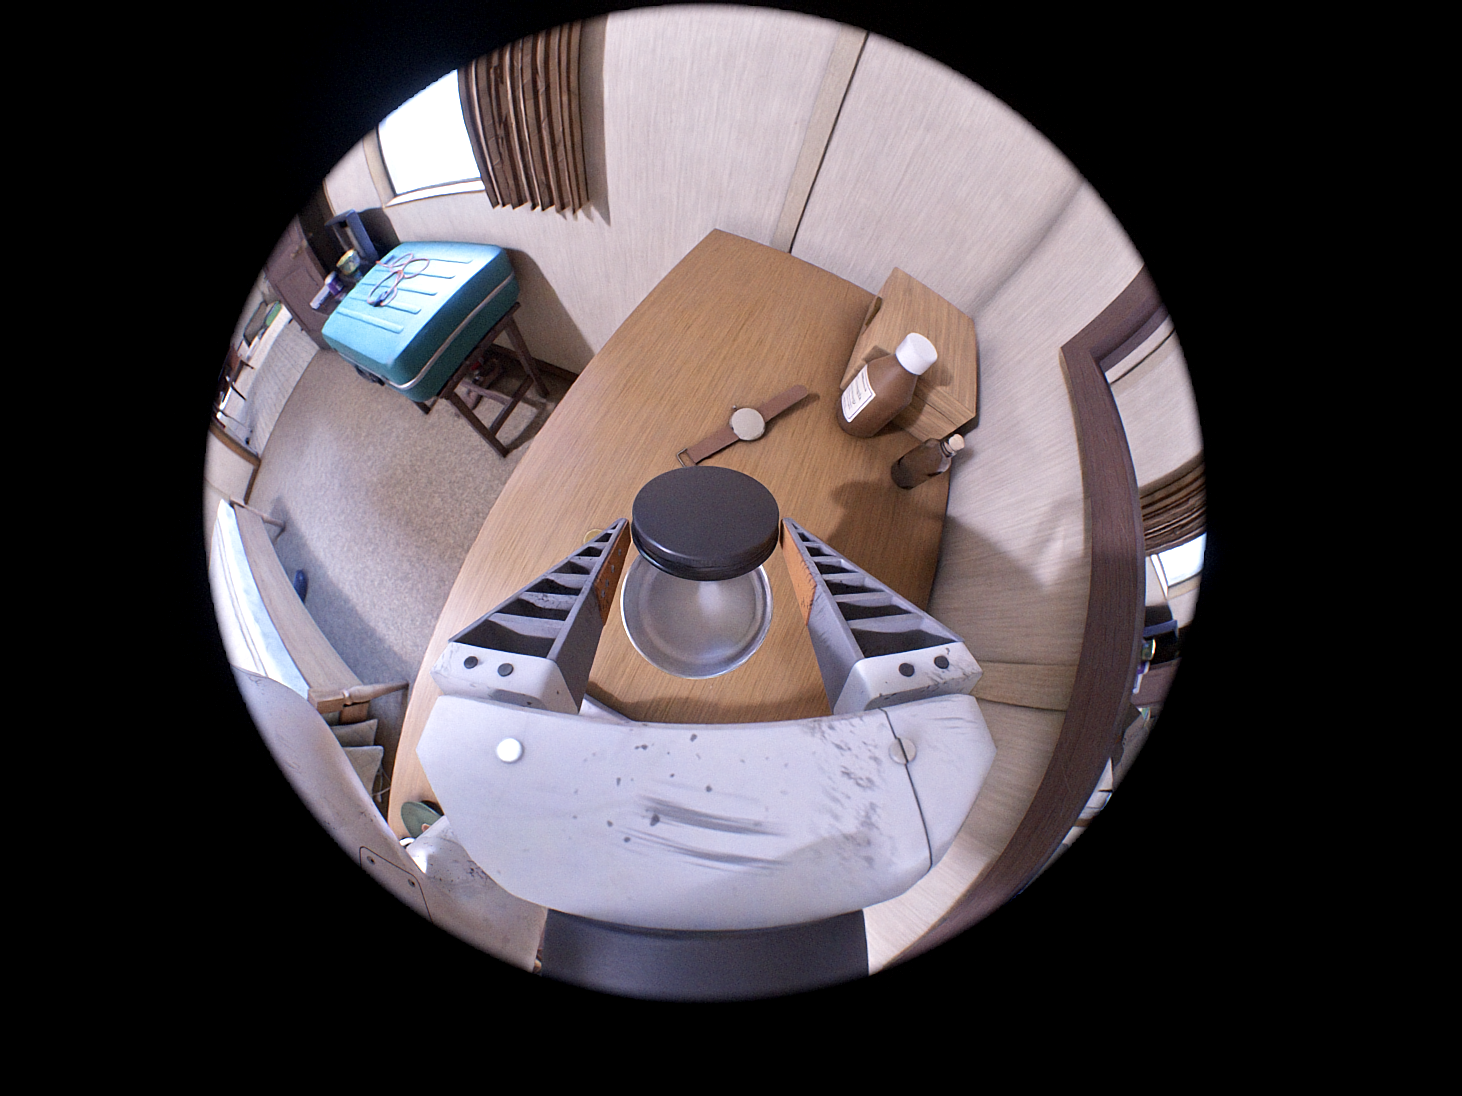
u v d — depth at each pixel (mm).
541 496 319
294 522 949
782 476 352
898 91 152
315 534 967
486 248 626
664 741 52
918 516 358
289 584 672
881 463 372
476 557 294
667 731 54
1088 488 165
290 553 900
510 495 316
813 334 420
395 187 491
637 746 51
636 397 361
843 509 349
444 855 62
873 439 380
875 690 67
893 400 300
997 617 229
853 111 221
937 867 115
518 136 321
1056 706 121
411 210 563
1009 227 252
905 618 89
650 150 386
